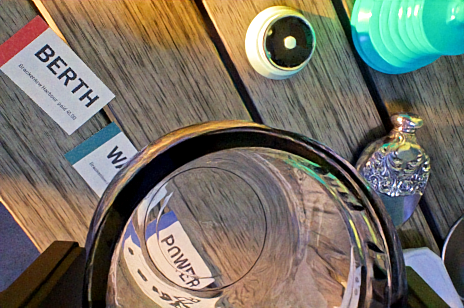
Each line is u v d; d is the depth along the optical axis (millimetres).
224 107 458
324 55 470
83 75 422
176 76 442
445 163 528
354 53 497
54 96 420
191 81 446
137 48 429
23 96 416
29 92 415
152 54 433
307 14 458
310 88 474
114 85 431
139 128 444
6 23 402
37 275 96
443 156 525
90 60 422
